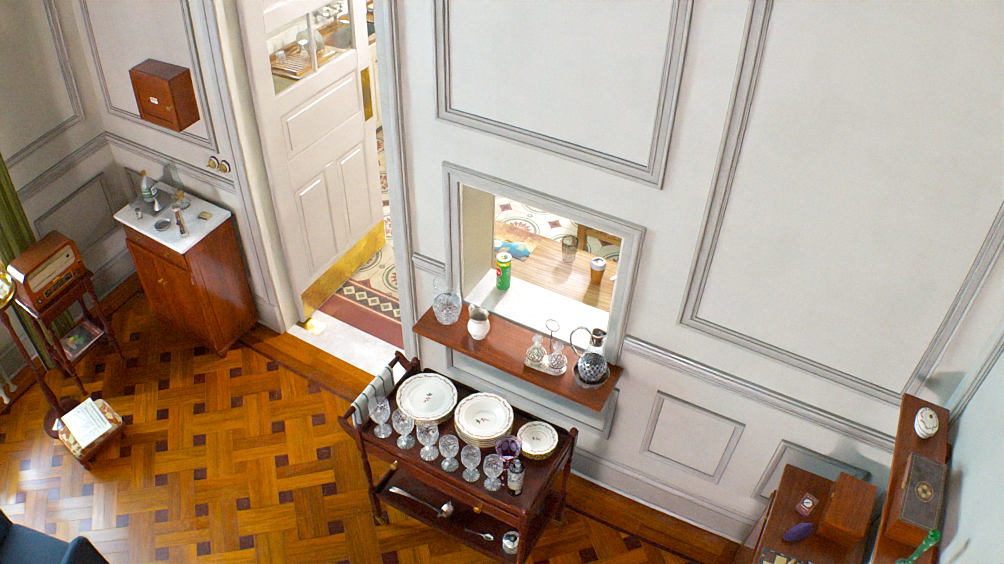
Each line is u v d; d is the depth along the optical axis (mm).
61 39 3509
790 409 2615
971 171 1741
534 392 3392
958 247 1893
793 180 2087
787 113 1970
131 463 3522
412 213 3069
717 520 3255
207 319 3860
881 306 2165
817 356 2424
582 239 4824
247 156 3472
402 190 2974
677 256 2496
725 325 2566
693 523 3346
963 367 2106
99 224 4296
